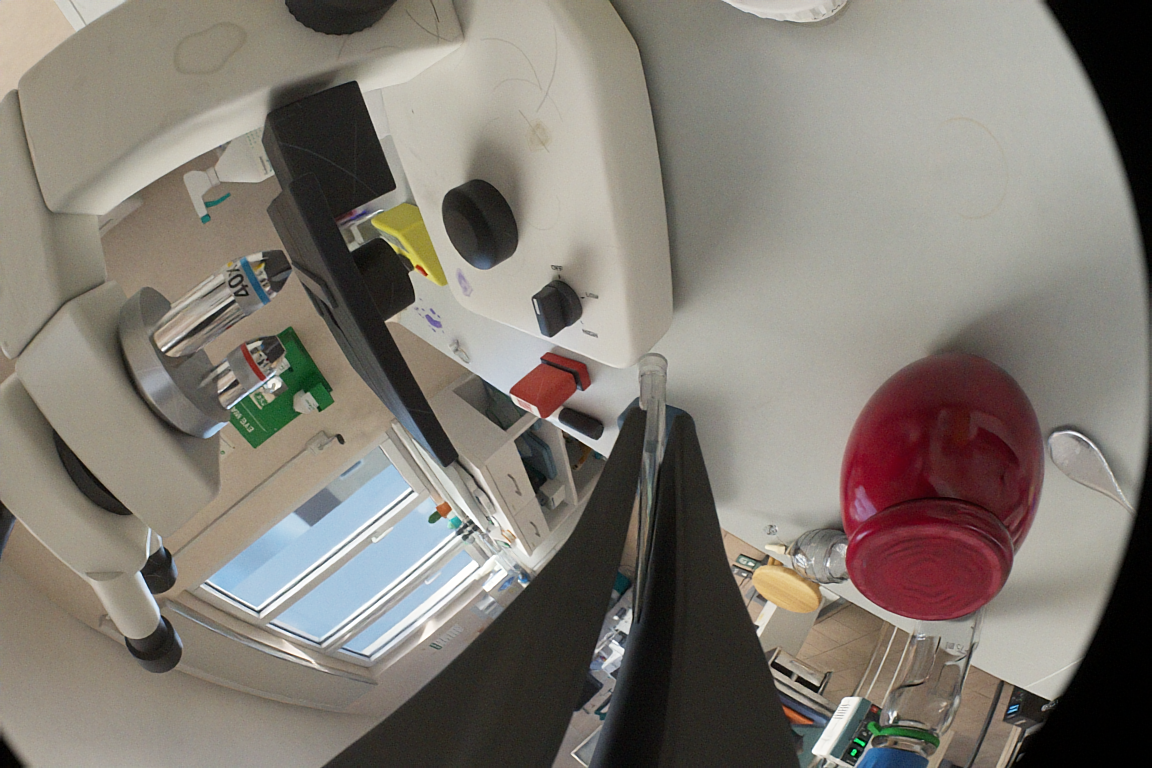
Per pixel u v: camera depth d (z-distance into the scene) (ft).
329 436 4.382
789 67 0.287
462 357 1.808
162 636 0.333
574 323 0.684
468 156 0.617
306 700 5.265
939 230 0.241
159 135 0.241
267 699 4.690
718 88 0.377
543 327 0.646
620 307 0.567
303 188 0.288
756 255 0.490
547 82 0.404
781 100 0.324
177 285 2.625
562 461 5.549
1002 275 0.179
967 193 0.185
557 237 0.581
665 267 0.583
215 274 0.449
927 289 0.288
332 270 0.334
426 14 0.378
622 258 0.511
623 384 0.954
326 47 0.323
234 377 0.449
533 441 5.643
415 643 7.453
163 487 0.343
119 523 0.299
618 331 0.603
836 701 5.376
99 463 0.270
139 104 0.203
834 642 4.648
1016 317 0.174
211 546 3.522
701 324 0.654
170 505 0.353
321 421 4.242
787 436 0.615
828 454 0.548
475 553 7.942
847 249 0.367
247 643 4.035
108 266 2.029
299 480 4.250
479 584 8.482
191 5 0.185
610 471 0.169
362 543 5.611
